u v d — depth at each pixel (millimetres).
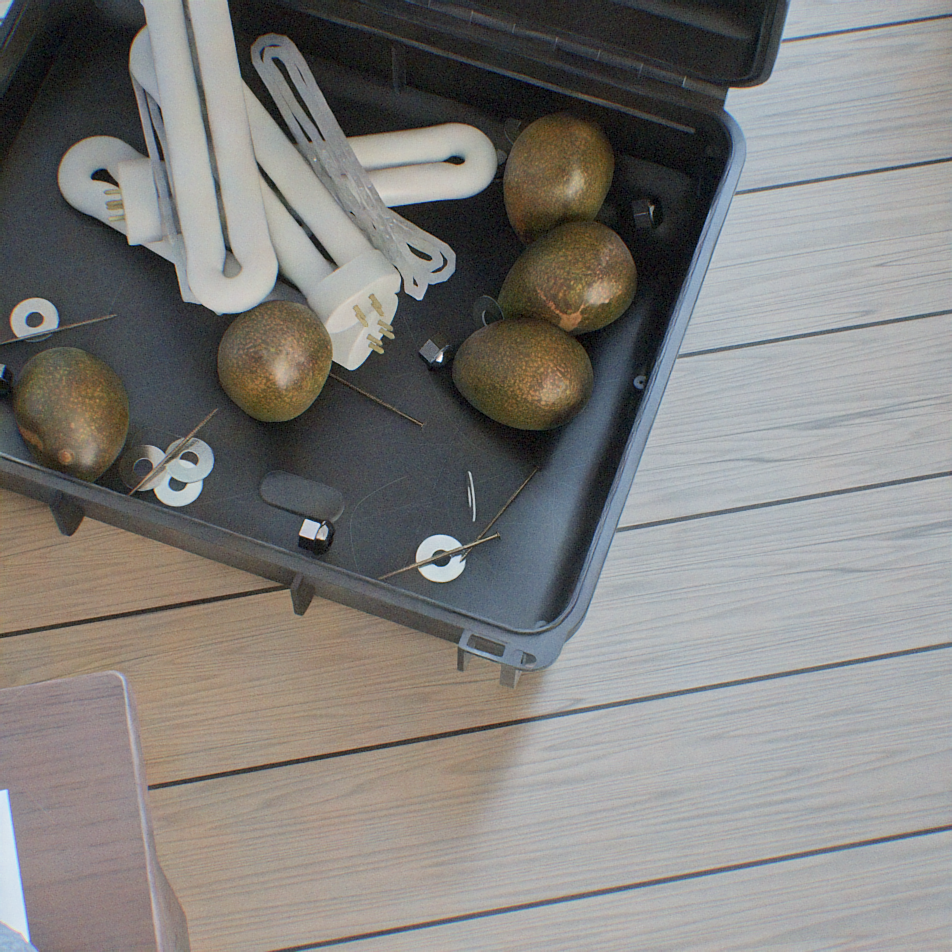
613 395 1502
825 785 1408
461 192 1514
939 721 1425
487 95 1553
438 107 1578
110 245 1538
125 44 1598
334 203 1458
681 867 1386
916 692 1432
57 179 1556
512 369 1427
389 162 1521
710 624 1446
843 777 1410
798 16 1622
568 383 1429
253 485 1473
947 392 1511
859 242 1553
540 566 1455
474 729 1417
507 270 1536
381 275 1431
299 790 1400
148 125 1506
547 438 1489
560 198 1487
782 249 1550
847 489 1483
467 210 1553
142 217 1473
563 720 1420
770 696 1429
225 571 1454
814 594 1455
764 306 1533
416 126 1577
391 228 1483
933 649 1443
